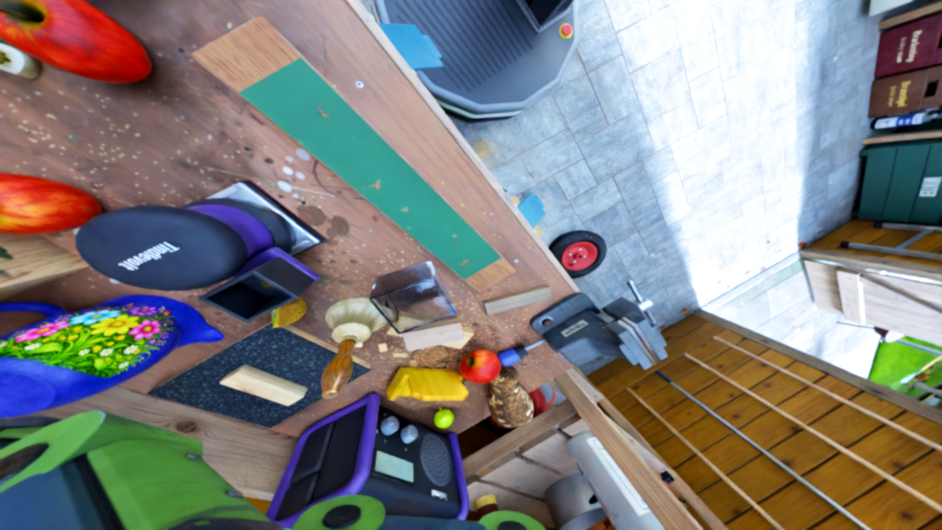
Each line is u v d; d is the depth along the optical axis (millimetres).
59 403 209
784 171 1742
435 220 327
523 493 682
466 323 437
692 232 1748
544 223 1399
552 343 447
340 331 317
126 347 236
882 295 2011
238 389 356
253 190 267
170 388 329
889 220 2011
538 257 420
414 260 363
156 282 191
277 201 288
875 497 1074
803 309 2707
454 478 454
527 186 1282
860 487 1109
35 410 202
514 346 493
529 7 755
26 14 165
